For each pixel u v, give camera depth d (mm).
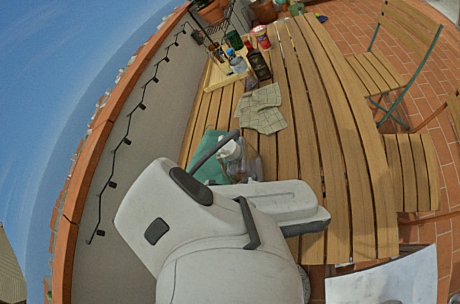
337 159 371
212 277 60
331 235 305
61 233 347
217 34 1313
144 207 93
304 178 397
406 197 400
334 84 461
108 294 350
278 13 2388
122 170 518
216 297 51
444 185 508
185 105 850
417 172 402
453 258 277
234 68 562
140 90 621
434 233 453
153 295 483
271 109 538
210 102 754
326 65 508
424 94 762
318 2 2007
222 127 629
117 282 393
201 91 829
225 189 206
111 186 444
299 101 505
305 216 152
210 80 830
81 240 346
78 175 424
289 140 466
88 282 315
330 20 1667
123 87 554
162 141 692
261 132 521
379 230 250
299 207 152
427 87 752
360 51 1253
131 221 96
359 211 294
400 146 479
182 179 100
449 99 259
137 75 591
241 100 640
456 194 422
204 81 863
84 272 318
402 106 866
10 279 65
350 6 1599
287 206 155
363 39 1283
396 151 484
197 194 99
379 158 312
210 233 84
